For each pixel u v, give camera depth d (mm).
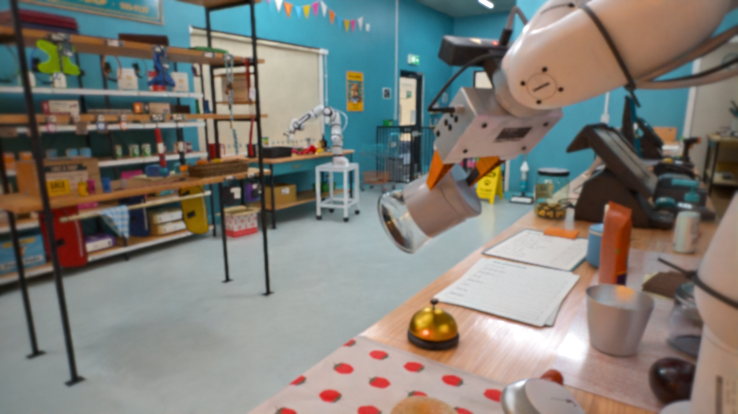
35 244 3447
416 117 9343
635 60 354
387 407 560
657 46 340
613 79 372
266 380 2212
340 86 6965
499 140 537
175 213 4398
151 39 2507
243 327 2755
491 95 507
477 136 514
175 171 2885
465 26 10007
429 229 647
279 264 3888
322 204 5384
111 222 2282
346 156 6028
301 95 6339
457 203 615
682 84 331
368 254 4152
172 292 3292
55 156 3567
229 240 4615
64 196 2119
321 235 4792
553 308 832
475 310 835
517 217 5577
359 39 7233
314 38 6343
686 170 2350
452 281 978
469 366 652
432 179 612
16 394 2107
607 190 1433
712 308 291
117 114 2294
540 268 1043
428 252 4207
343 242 4534
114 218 2212
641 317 646
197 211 3229
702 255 1148
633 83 361
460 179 642
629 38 344
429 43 9267
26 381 2209
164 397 2082
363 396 582
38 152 1955
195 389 2142
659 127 5498
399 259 4010
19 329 2737
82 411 1987
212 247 4379
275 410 555
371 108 7756
